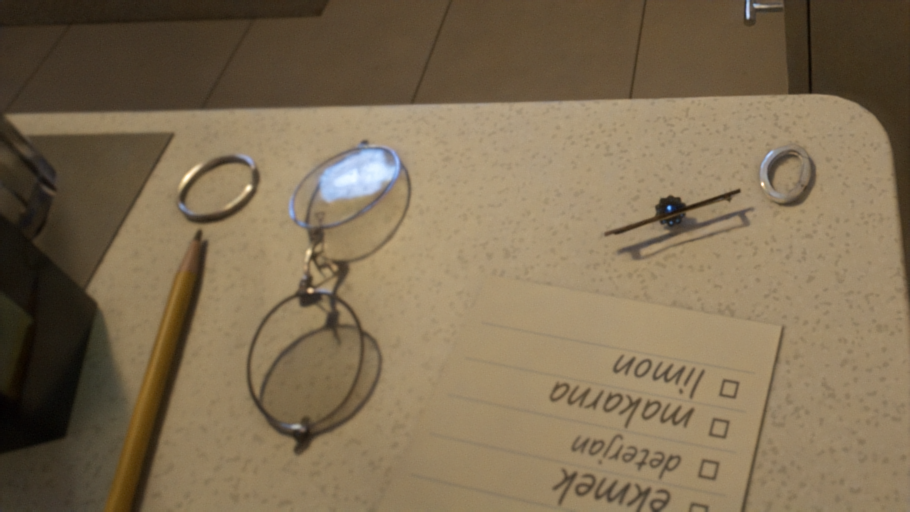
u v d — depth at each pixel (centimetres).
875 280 31.3
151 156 35.4
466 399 28.3
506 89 138.1
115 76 141.2
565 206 33.6
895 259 31.8
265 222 33.2
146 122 36.8
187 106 136.4
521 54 143.5
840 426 27.7
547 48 144.3
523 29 147.5
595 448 27.1
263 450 27.2
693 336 29.7
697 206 32.8
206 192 34.2
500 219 33.2
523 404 28.1
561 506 25.9
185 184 34.2
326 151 35.6
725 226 32.9
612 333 29.8
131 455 26.4
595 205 33.6
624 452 27.1
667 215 32.5
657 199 33.8
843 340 29.7
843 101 37.1
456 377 28.8
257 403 27.8
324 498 26.2
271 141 36.0
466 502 26.0
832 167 34.8
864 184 34.2
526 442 27.3
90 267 31.7
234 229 33.0
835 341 29.7
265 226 33.1
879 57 72.7
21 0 153.7
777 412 28.0
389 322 30.3
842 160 35.0
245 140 36.0
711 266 31.8
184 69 142.1
